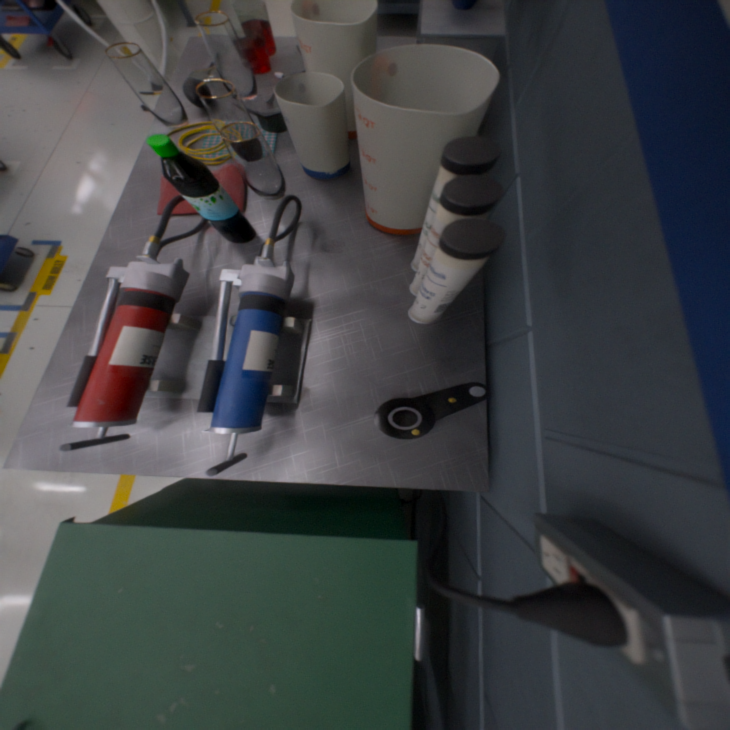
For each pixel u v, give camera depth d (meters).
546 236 0.333
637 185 0.214
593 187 0.261
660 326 0.187
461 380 0.431
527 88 0.416
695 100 0.177
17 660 0.338
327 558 0.363
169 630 0.344
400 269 0.489
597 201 0.254
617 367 0.218
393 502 0.511
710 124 0.167
